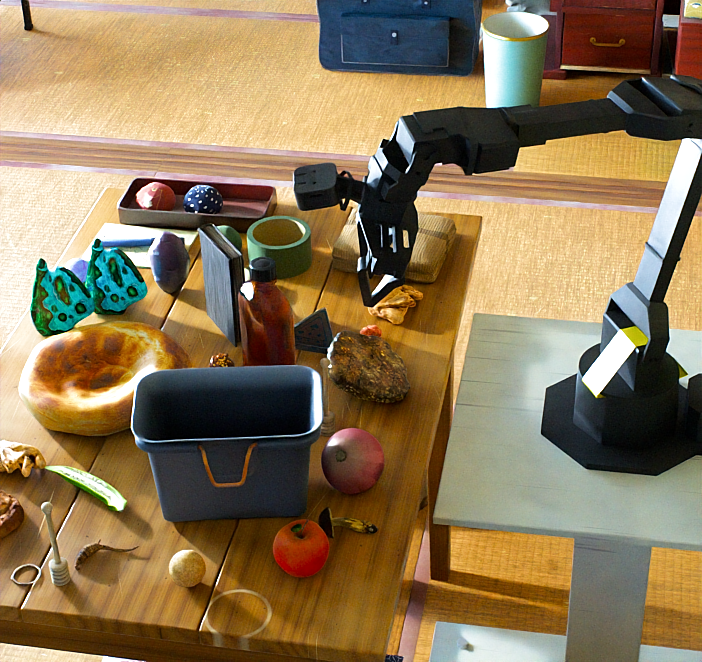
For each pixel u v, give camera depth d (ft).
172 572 5.390
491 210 12.117
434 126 5.168
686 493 5.914
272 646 5.244
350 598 5.382
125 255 6.743
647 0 13.418
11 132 13.420
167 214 7.457
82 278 7.061
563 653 8.167
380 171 5.222
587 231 11.816
